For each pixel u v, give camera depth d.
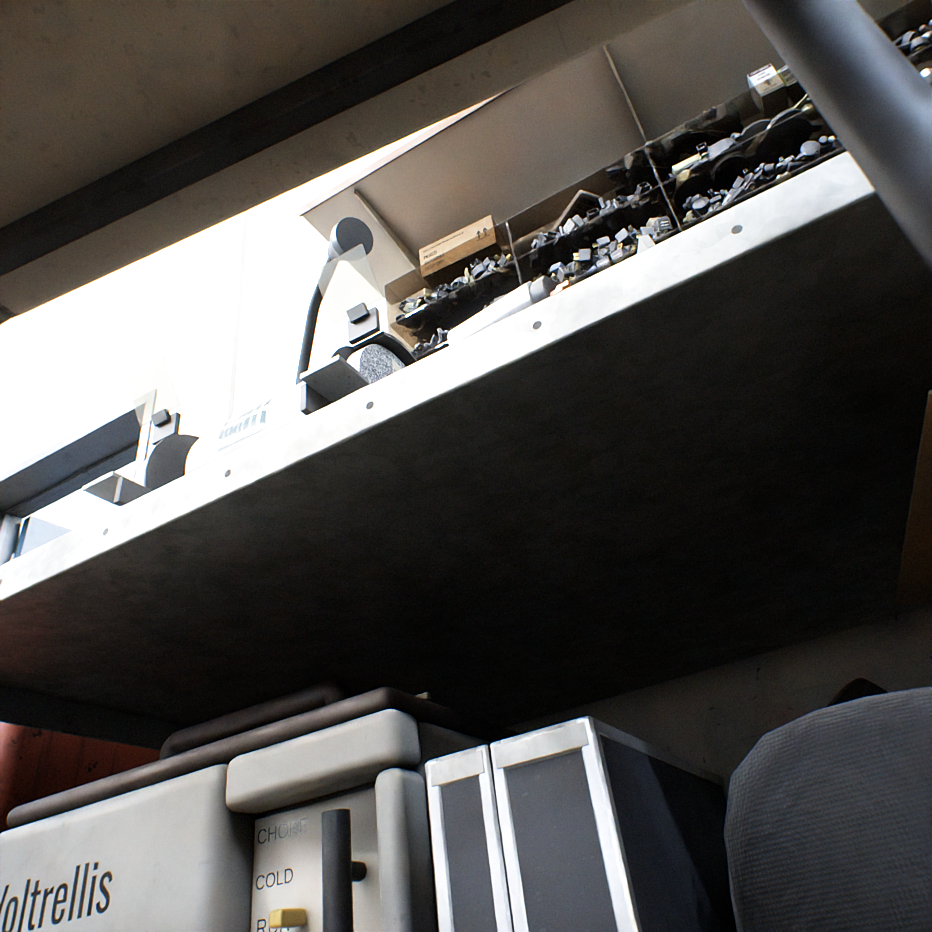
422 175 1.792
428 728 0.638
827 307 0.555
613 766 0.484
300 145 0.472
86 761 1.035
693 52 1.635
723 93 1.724
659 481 0.729
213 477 0.669
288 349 2.293
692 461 0.707
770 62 1.678
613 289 0.542
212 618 0.842
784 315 0.556
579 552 0.831
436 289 1.761
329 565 0.778
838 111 0.234
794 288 0.534
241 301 2.558
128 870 0.651
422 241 1.951
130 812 0.681
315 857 0.616
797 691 1.185
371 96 0.423
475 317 0.698
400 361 0.894
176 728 1.110
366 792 0.620
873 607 1.113
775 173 1.414
